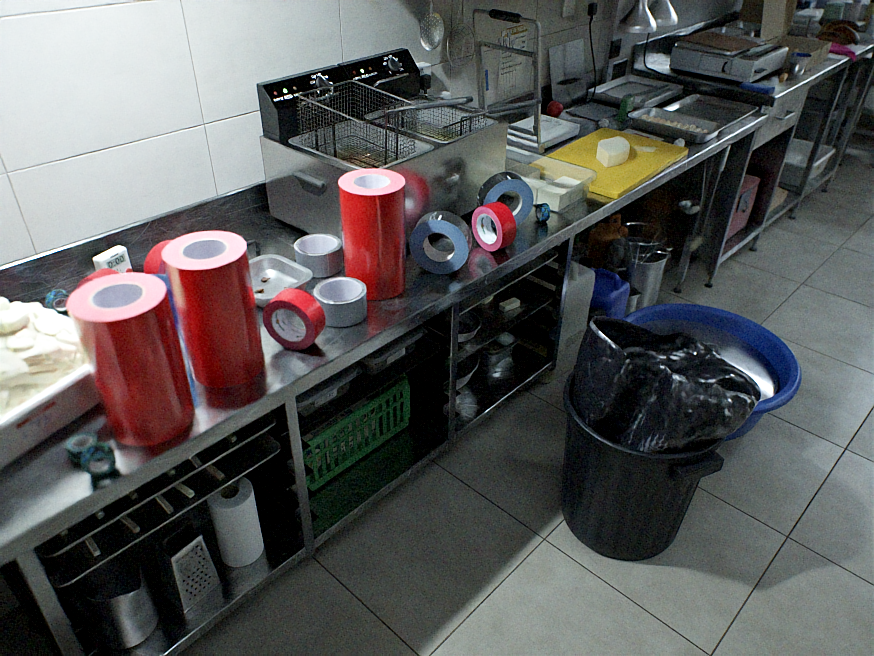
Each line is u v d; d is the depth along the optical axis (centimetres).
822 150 411.1
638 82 304.0
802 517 219.0
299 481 172.5
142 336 109.7
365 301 152.4
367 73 191.9
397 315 155.2
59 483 113.6
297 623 186.5
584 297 259.2
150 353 112.0
